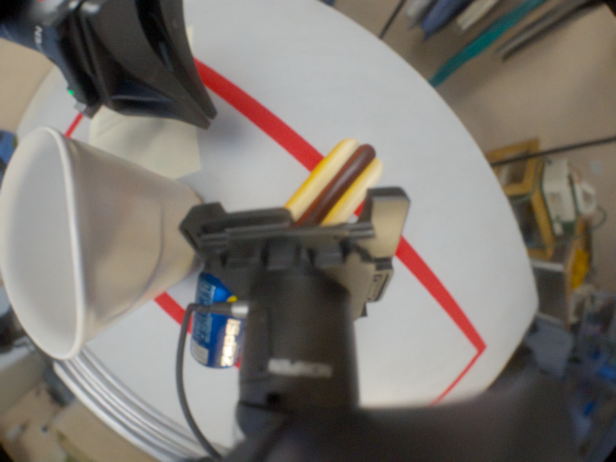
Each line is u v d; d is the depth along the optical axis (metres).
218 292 0.169
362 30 0.237
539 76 0.349
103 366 0.195
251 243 0.080
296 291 0.083
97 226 0.057
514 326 0.333
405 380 0.279
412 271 0.264
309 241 0.079
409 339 0.272
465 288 0.285
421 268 0.266
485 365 0.321
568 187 0.410
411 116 0.254
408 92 0.252
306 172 0.237
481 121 0.857
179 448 0.187
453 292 0.280
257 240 0.079
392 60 0.246
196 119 0.119
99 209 0.059
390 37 0.818
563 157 0.488
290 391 0.055
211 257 0.088
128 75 0.069
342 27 0.232
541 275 1.094
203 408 0.231
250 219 0.086
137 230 0.086
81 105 0.060
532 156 0.544
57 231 0.085
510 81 0.508
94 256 0.054
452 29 0.521
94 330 0.057
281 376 0.059
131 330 0.211
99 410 0.160
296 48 0.225
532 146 0.605
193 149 0.215
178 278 0.158
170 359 0.222
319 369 0.061
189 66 0.085
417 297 0.269
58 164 0.065
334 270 0.084
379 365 0.267
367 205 0.095
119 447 0.337
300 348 0.066
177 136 0.211
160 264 0.113
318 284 0.086
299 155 0.235
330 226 0.076
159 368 0.219
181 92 0.091
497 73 0.536
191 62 0.085
